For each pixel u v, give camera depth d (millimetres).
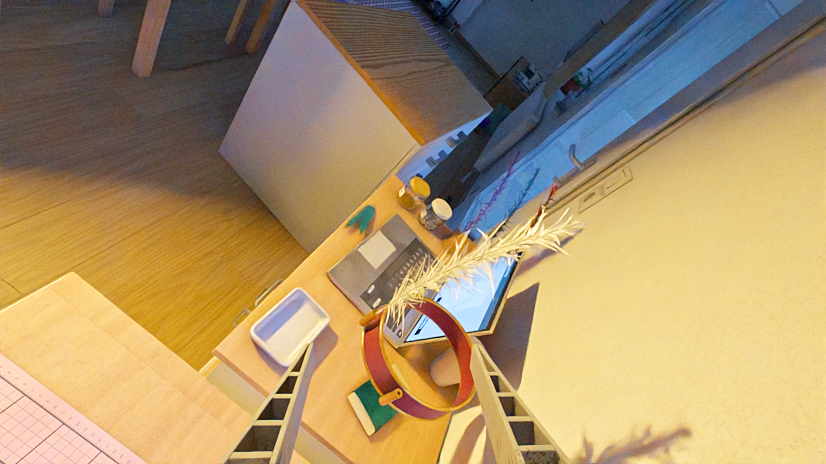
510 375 776
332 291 793
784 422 378
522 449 134
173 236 1376
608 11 4352
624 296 691
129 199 1348
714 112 936
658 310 607
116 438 453
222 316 1337
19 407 416
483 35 4888
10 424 406
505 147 2718
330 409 662
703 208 705
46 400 432
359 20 1432
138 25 1784
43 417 423
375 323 584
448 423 818
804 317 435
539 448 134
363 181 1416
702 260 614
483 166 2843
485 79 4828
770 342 443
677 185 824
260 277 1504
